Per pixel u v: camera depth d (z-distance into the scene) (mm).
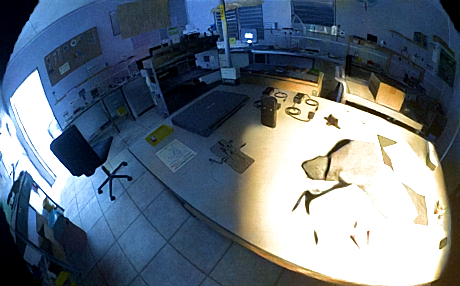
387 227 202
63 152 639
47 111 1802
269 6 1988
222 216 339
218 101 726
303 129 555
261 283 667
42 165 1002
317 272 209
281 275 691
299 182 388
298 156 458
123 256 752
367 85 832
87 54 1400
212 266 776
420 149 370
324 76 1844
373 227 210
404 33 859
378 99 620
